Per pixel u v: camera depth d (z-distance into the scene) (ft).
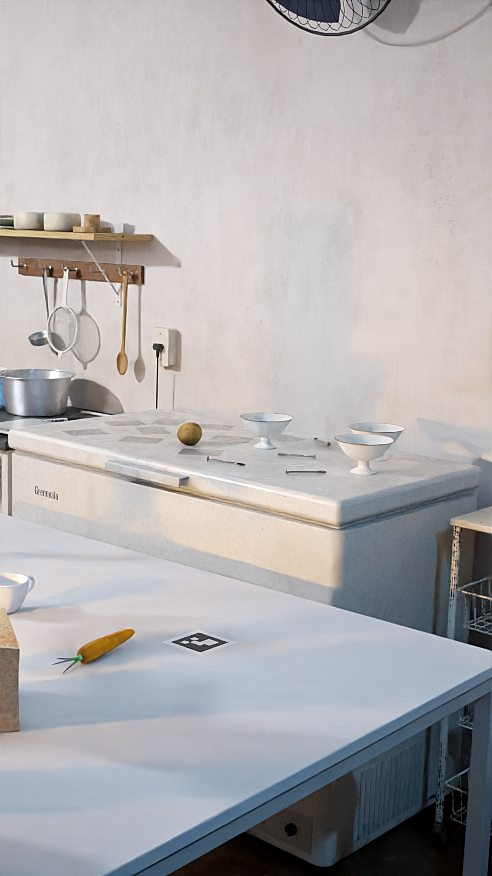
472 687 6.529
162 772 5.284
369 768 9.081
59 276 13.506
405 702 6.141
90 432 10.702
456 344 10.192
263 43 11.219
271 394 11.655
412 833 9.822
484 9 9.652
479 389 10.092
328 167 10.880
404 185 10.357
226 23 11.495
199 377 12.284
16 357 14.290
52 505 10.510
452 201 10.057
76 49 12.962
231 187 11.694
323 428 11.270
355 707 6.059
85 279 13.219
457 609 9.752
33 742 5.545
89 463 10.081
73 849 4.616
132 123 12.514
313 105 10.913
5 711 5.648
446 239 10.139
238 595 7.816
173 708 5.980
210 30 11.642
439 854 9.504
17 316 14.187
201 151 11.905
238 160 11.593
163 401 12.682
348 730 5.781
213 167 11.822
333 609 7.590
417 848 9.586
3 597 7.223
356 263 10.795
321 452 10.090
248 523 8.954
